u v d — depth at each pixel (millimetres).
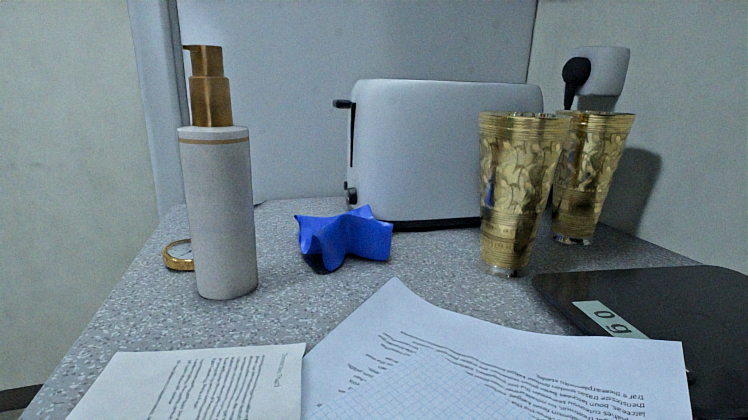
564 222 494
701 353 265
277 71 612
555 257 456
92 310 1343
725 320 305
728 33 422
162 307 331
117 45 1134
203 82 300
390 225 413
